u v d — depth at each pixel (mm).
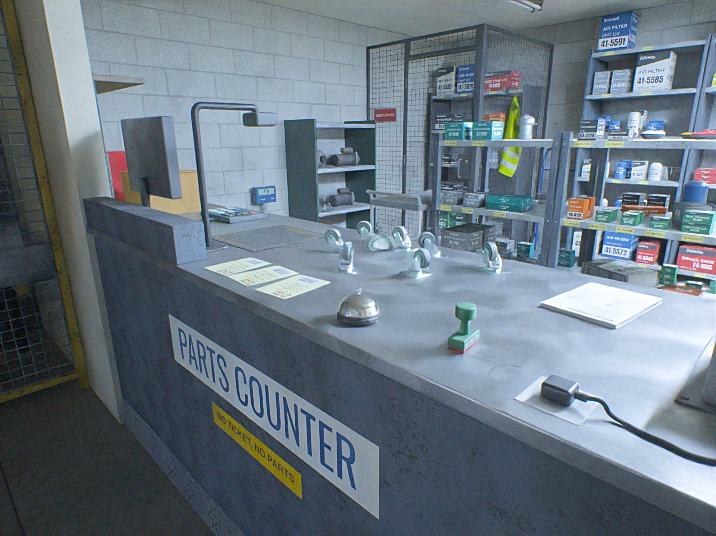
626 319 839
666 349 739
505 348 747
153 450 1856
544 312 897
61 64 1692
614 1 3953
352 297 851
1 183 2890
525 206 2477
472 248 2779
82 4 3004
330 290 1036
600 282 1075
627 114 4437
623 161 4290
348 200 4650
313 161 4078
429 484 728
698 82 3658
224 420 1273
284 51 4131
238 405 1185
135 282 1588
